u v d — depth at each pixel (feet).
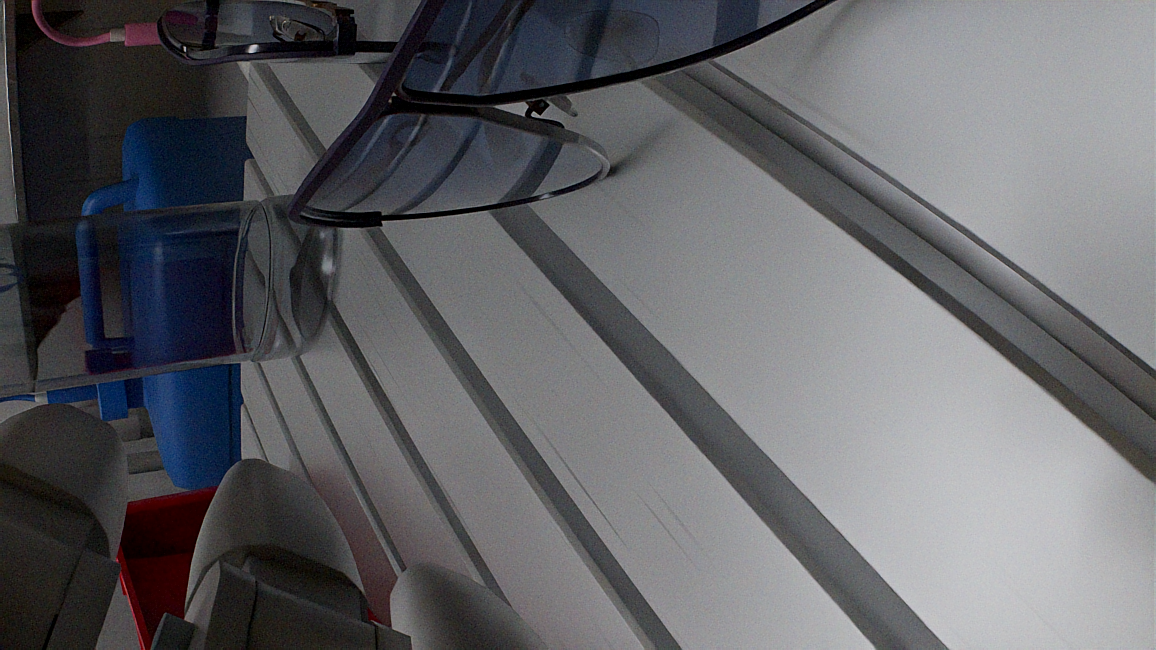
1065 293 0.330
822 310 0.442
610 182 0.582
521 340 0.708
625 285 0.582
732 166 0.484
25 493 0.183
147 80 3.209
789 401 0.470
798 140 0.494
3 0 2.384
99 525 0.191
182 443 2.626
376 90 0.363
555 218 0.643
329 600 0.213
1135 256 0.302
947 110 0.366
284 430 1.430
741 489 0.514
